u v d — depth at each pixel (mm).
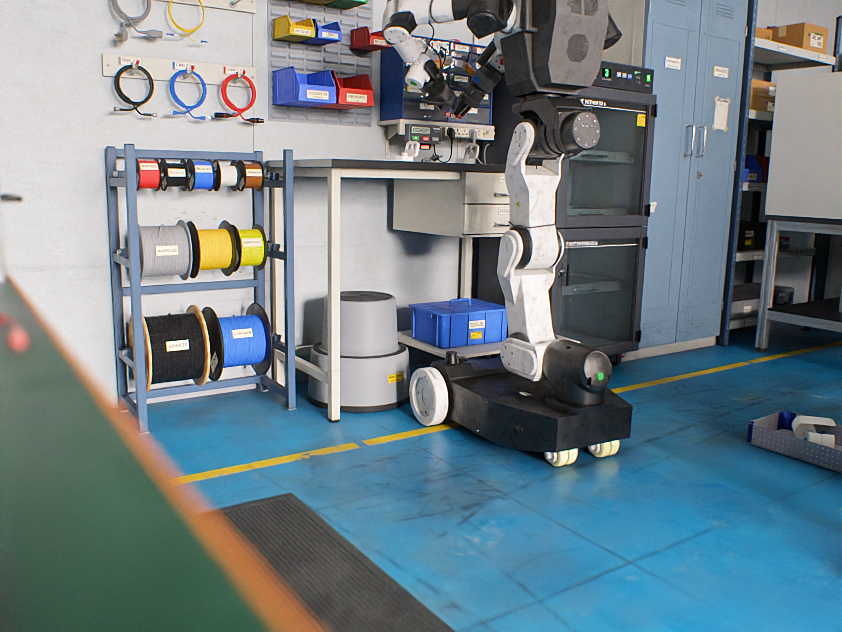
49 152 2404
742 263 4731
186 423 2522
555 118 2165
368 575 1572
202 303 2785
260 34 2735
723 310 3910
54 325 2503
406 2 2185
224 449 2291
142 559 268
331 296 2482
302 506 1897
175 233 2445
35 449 372
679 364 3505
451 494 2001
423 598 1496
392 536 1757
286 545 1692
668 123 3408
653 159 3389
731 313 3968
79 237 2502
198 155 2628
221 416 2605
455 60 3030
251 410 2681
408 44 2354
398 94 2940
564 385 2202
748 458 2301
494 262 3315
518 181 2340
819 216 3474
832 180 3407
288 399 2690
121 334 2579
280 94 2734
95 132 2474
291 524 1799
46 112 2379
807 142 3486
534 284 2412
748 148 4567
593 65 2199
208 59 2644
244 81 2718
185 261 2459
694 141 3536
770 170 3652
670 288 3613
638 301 3346
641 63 3273
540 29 2142
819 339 4154
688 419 2680
